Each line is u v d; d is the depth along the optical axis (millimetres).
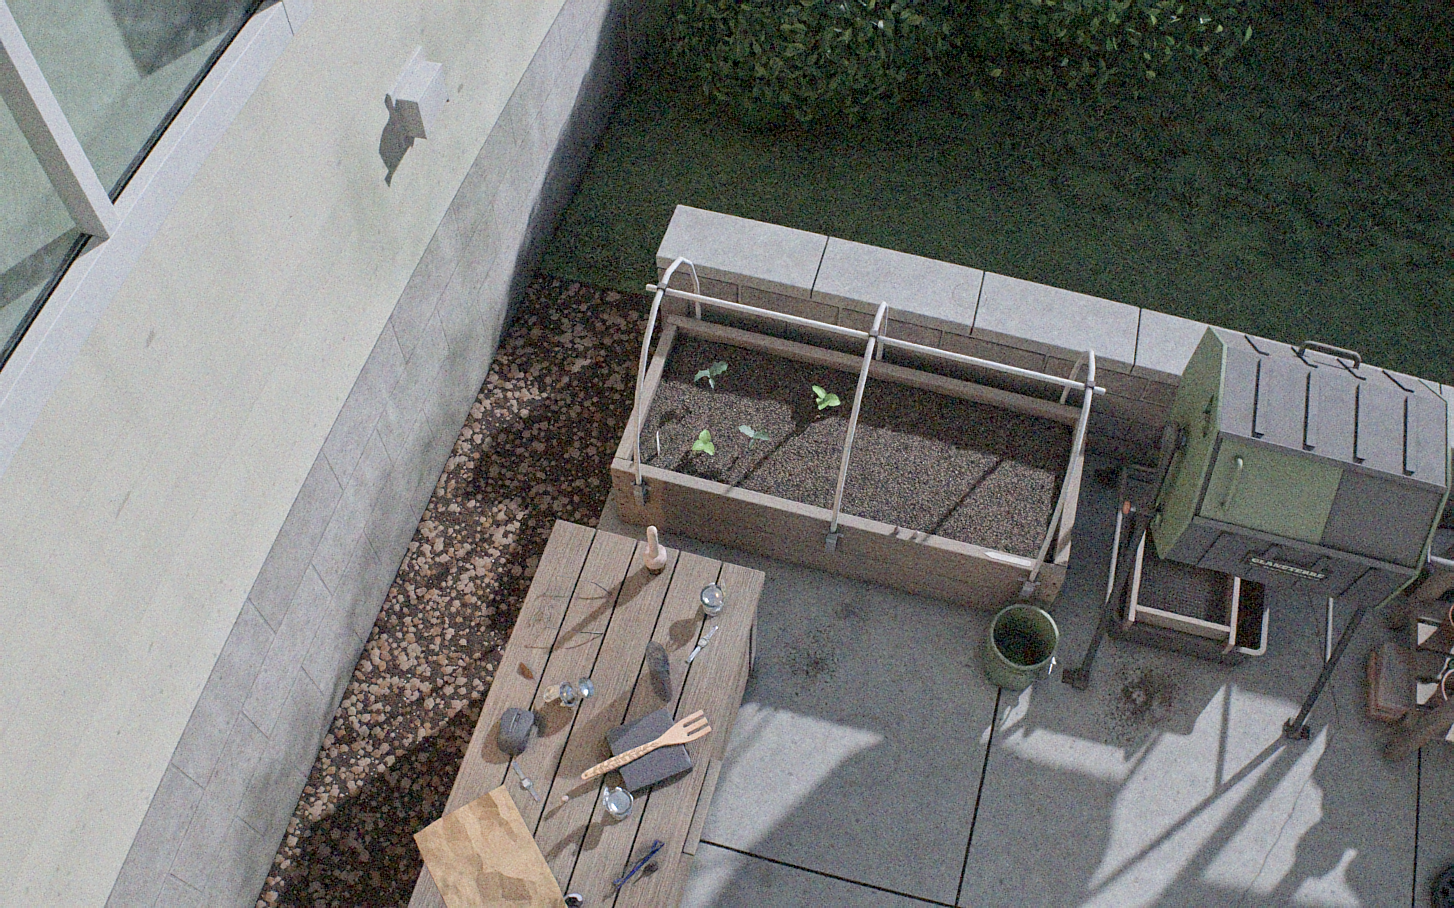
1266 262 4203
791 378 3596
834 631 3473
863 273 3551
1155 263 4194
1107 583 3304
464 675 3389
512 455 3765
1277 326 4059
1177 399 3128
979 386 3544
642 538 3621
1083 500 3696
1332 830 3156
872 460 3451
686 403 3549
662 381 3588
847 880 3112
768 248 3597
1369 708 3312
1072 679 3393
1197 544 2804
